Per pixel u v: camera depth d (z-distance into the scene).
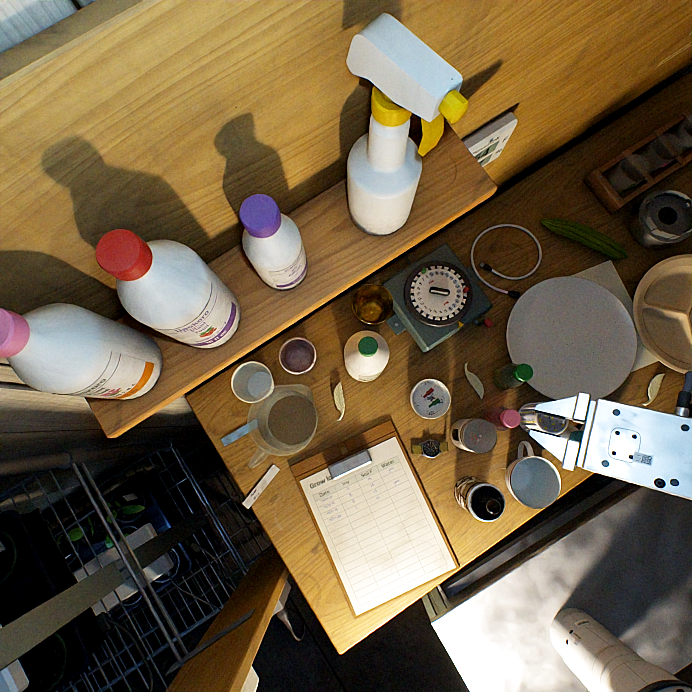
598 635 0.740
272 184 0.444
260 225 0.363
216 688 0.534
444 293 0.888
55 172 0.287
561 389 0.916
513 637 0.841
